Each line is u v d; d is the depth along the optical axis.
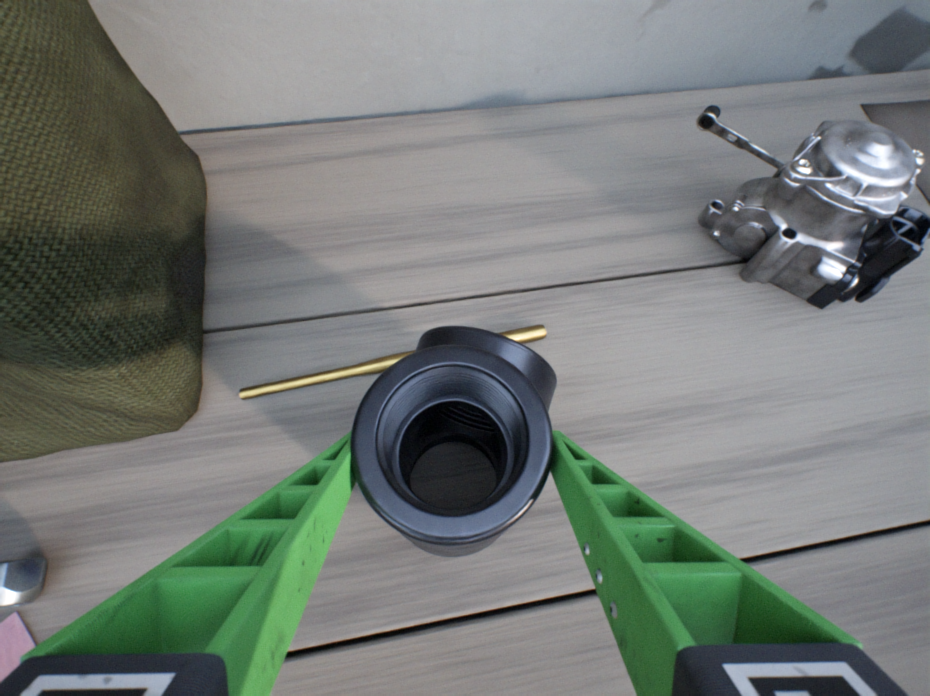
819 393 0.238
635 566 0.078
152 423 0.202
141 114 0.208
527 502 0.125
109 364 0.165
